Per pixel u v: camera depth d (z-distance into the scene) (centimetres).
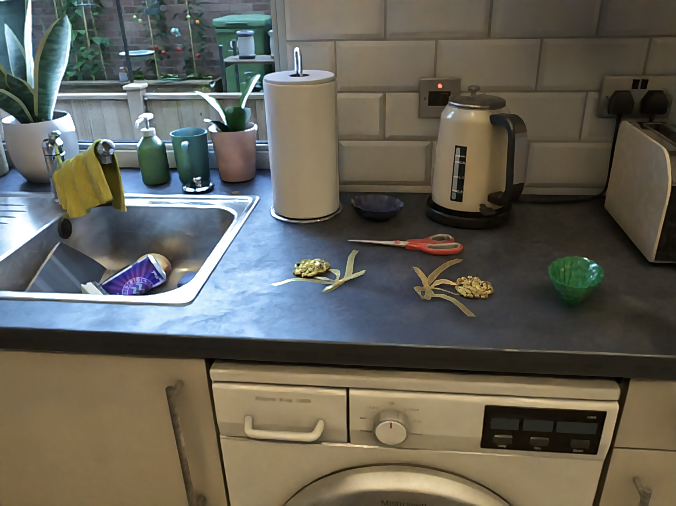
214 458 95.5
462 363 79.2
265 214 123.2
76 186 123.5
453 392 82.5
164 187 140.6
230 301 90.6
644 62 116.1
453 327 82.6
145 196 134.6
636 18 112.4
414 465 90.9
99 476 100.6
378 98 124.7
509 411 81.9
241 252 106.6
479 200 111.5
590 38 115.2
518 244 106.9
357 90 124.7
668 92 116.9
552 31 115.1
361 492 87.3
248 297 91.6
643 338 79.0
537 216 118.7
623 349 76.9
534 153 126.3
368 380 83.1
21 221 123.7
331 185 117.8
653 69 116.1
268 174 147.8
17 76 137.2
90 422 94.9
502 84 120.6
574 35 115.2
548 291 91.1
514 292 91.1
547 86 119.9
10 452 100.3
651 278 94.1
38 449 99.2
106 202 131.3
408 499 86.3
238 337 81.7
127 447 96.6
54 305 90.8
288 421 87.5
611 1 111.5
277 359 82.4
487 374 83.0
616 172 112.9
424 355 79.3
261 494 96.4
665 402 80.9
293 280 92.8
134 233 133.6
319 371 84.5
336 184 119.7
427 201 121.3
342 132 128.8
